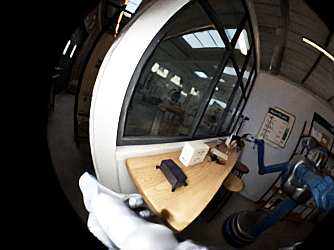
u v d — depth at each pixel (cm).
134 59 16.9
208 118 792.4
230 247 35.6
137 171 23.4
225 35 42.2
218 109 843.8
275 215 43.4
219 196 135.2
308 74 134.7
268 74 154.6
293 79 206.7
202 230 62.0
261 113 159.5
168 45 384.9
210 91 59.0
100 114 14.9
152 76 571.6
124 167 25.9
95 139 14.7
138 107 430.2
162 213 14.5
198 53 390.3
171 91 693.0
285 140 128.9
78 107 47.5
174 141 50.2
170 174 25.4
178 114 268.7
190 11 143.4
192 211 18.6
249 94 171.6
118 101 18.4
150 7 9.6
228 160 65.6
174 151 47.5
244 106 175.0
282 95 138.8
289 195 42.6
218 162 53.0
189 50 392.0
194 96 605.6
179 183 24.6
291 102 128.2
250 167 156.9
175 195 22.3
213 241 46.3
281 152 130.5
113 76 14.5
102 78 12.2
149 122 325.8
